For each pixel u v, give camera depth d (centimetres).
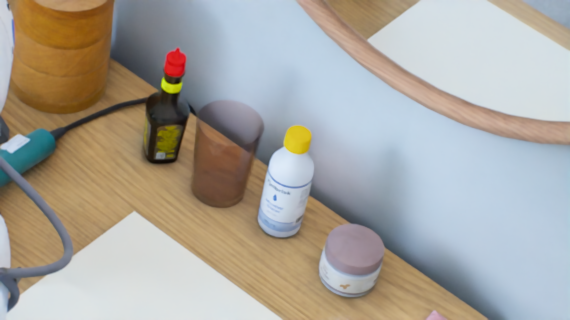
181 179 189.1
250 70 190.6
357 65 179.4
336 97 183.8
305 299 179.5
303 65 184.7
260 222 185.2
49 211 118.1
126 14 199.8
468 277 184.3
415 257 188.2
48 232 180.3
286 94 188.7
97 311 173.4
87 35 186.4
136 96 197.5
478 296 184.8
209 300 176.9
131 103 195.1
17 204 182.4
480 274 182.9
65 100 191.9
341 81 182.1
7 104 193.1
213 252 182.1
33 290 174.0
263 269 181.6
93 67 190.5
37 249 178.3
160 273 178.4
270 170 180.1
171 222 184.2
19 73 191.4
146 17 197.7
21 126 190.9
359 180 187.9
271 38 185.9
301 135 177.2
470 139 174.2
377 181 186.1
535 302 179.6
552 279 176.4
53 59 187.6
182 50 196.5
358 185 188.4
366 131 183.4
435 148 178.0
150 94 198.1
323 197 193.2
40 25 185.0
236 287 178.8
